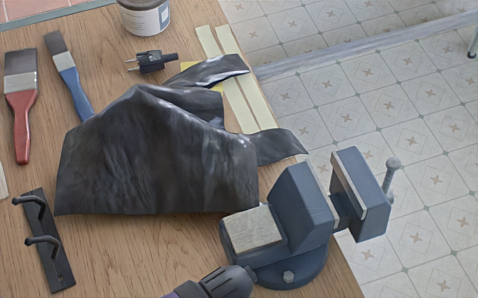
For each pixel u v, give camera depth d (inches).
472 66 87.55
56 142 38.08
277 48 90.46
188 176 34.40
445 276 70.21
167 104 35.84
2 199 35.83
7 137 38.39
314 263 32.43
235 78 40.59
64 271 33.13
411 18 93.16
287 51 90.07
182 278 32.91
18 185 36.42
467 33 91.14
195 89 37.57
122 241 34.21
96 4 44.80
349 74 87.32
